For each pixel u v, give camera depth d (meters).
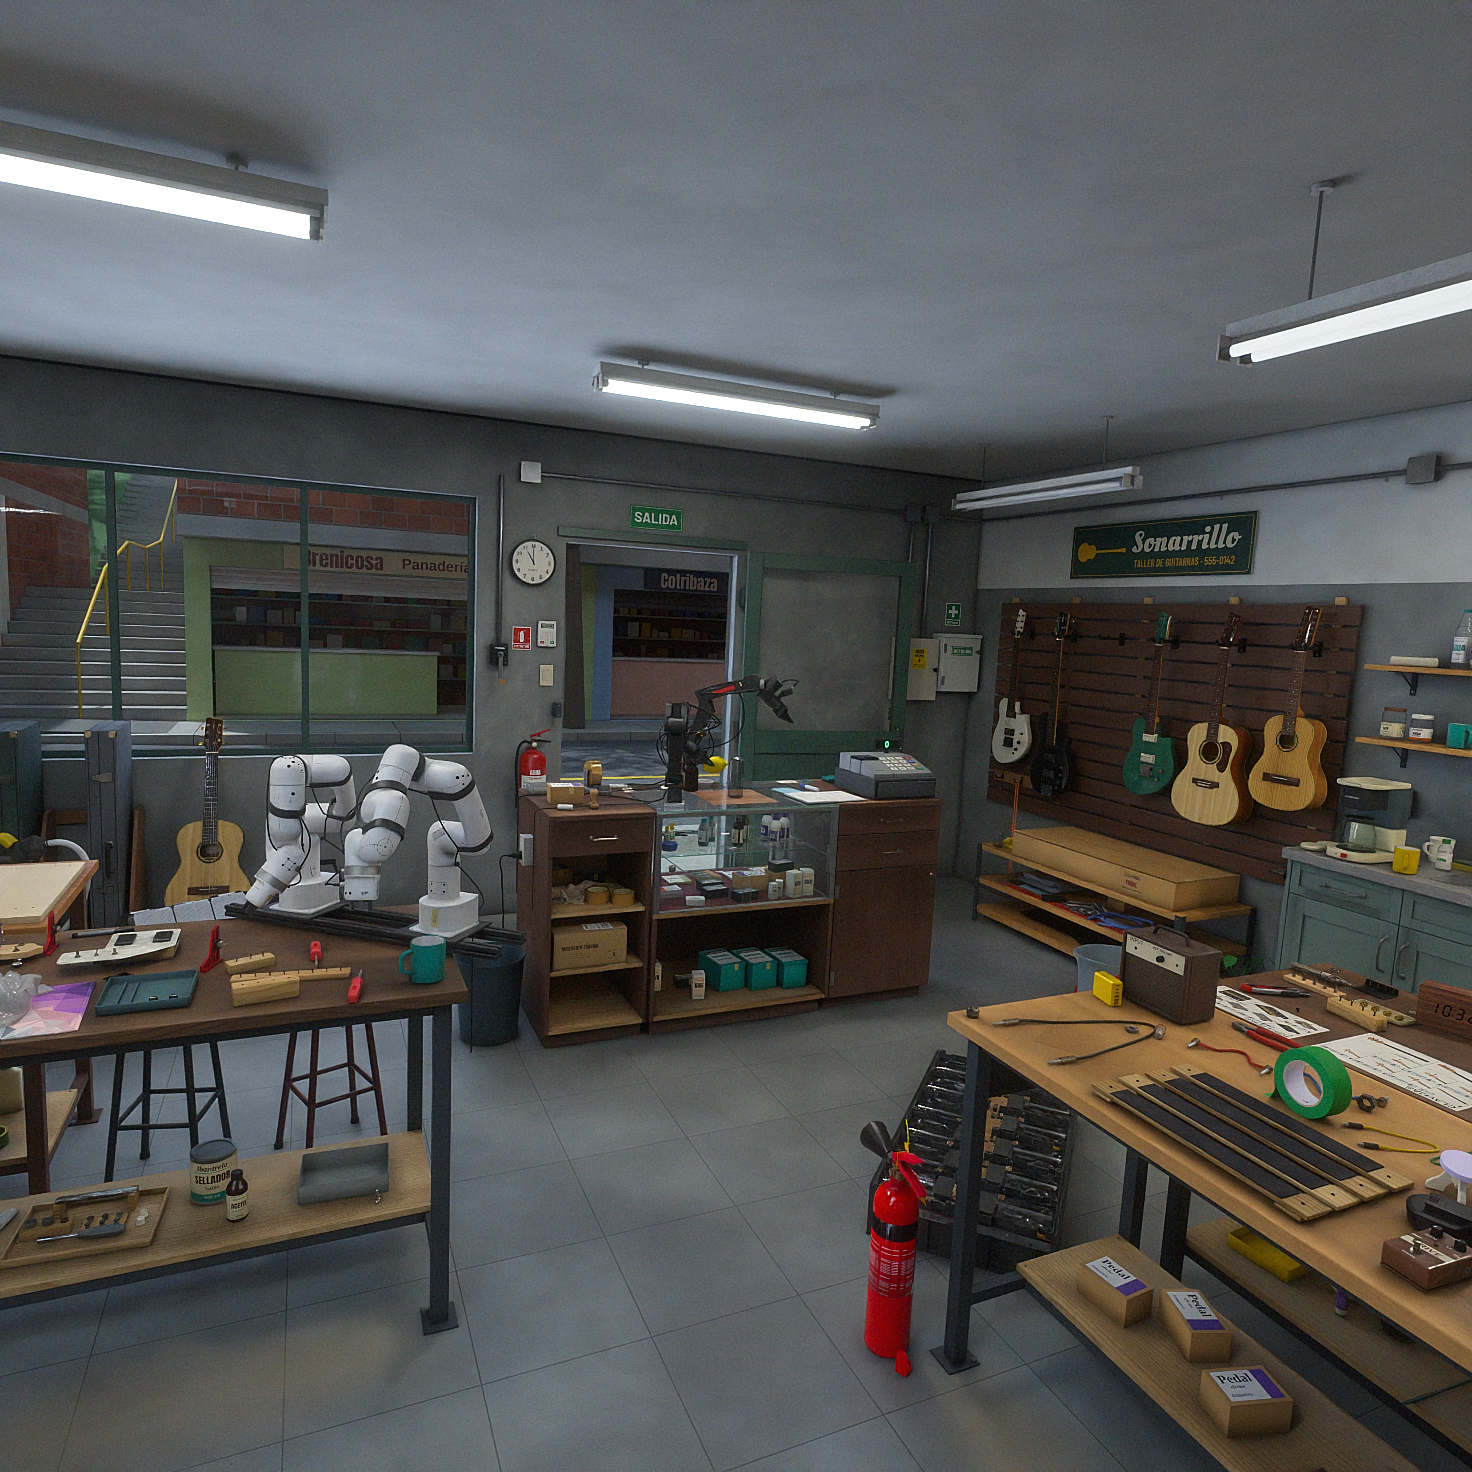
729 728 5.840
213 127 2.018
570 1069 3.615
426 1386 2.119
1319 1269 1.388
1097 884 4.847
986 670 6.374
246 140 2.068
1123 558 5.284
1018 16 1.528
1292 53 1.589
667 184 2.183
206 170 2.099
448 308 3.174
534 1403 2.088
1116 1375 2.056
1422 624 3.884
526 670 5.283
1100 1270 2.222
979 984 4.682
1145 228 2.296
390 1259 2.523
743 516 5.695
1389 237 2.281
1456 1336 1.230
